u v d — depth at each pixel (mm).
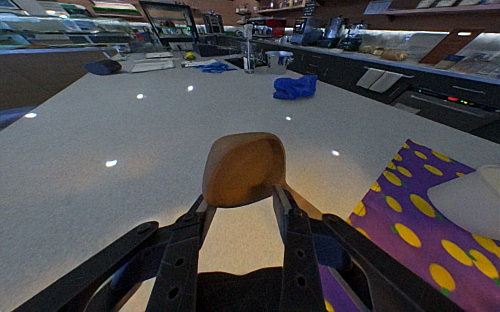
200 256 133
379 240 147
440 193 174
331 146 265
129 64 752
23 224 150
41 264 126
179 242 50
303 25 1710
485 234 143
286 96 397
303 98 447
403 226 158
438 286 121
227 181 97
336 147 264
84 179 195
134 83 514
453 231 156
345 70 1378
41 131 277
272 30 2393
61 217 156
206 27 3615
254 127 309
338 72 1449
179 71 666
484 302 115
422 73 939
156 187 188
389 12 1146
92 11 2589
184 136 277
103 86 481
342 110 387
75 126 293
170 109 364
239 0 3411
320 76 1665
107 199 174
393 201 182
